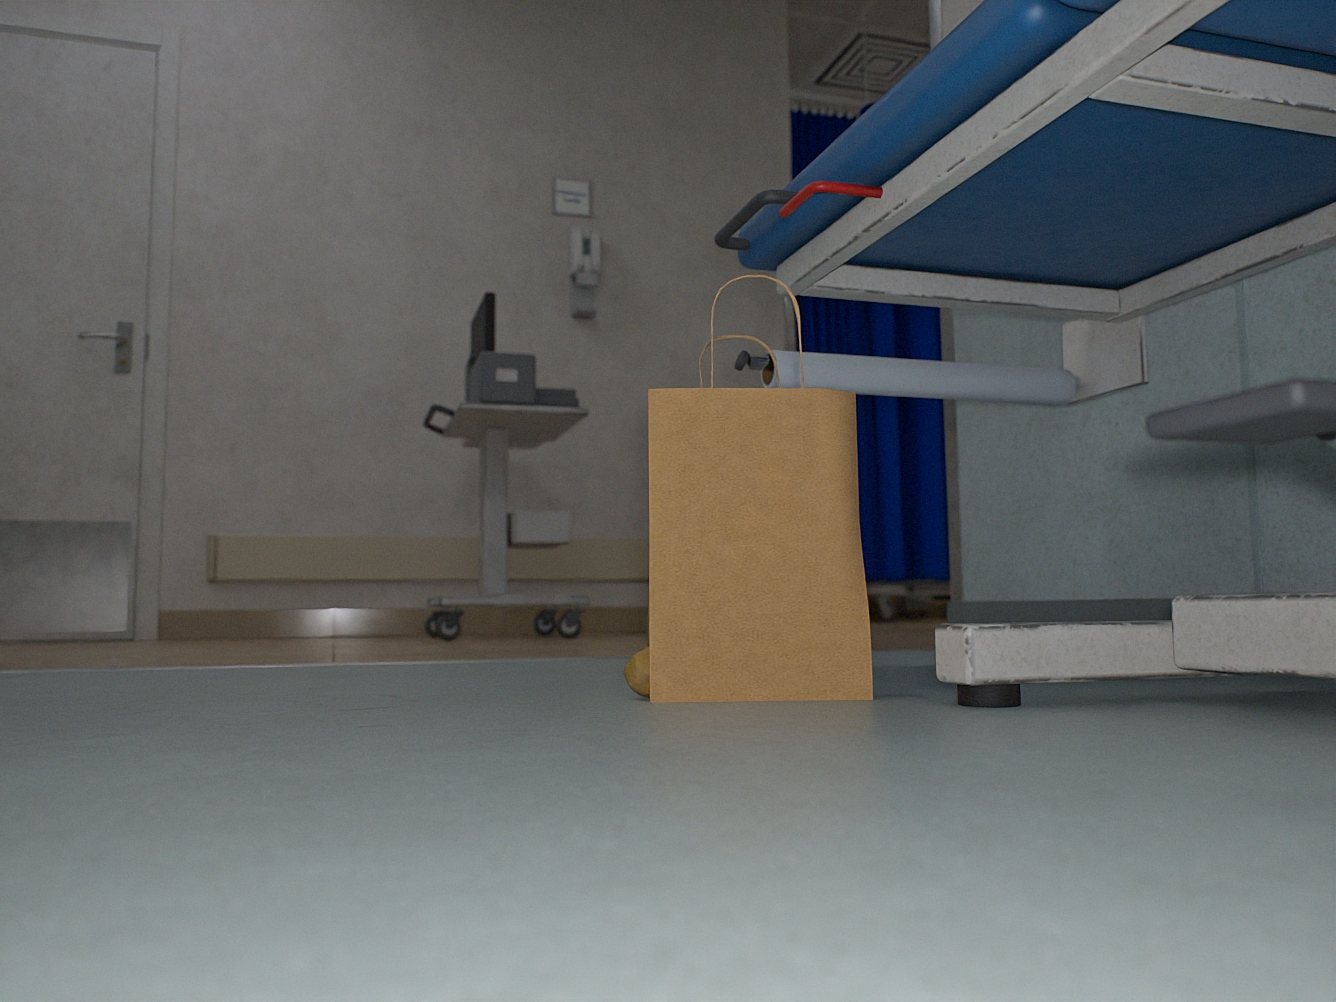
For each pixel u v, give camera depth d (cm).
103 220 366.0
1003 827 43.9
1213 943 28.7
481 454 346.3
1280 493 144.6
